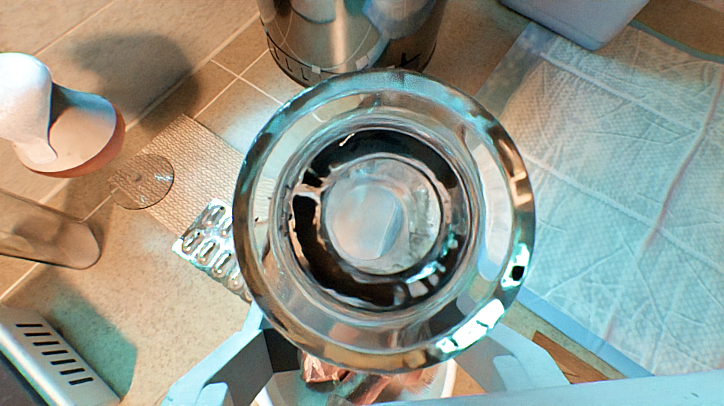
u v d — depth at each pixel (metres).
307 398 0.307
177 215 0.406
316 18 0.364
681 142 0.463
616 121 0.480
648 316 0.377
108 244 0.394
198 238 0.390
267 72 0.499
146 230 0.402
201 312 0.368
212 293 0.376
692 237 0.414
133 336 0.357
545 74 0.508
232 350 0.083
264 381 0.094
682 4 0.584
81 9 0.340
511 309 0.379
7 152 0.354
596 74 0.508
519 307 0.380
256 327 0.091
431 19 0.410
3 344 0.292
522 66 0.515
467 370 0.093
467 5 0.567
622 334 0.367
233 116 0.468
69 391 0.288
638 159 0.456
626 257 0.400
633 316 0.375
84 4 0.340
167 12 0.418
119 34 0.384
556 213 0.422
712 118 0.483
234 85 0.488
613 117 0.482
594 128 0.475
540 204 0.427
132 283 0.378
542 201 0.428
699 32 0.559
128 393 0.337
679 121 0.475
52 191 0.414
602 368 0.359
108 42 0.379
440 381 0.281
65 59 0.353
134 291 0.375
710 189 0.441
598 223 0.418
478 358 0.088
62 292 0.372
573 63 0.516
